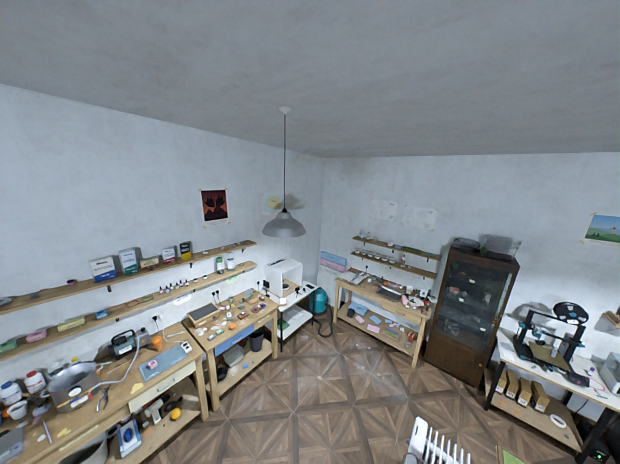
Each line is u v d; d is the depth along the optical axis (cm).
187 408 195.7
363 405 220.3
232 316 226.0
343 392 232.7
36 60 83.9
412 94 91.9
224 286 250.4
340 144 223.1
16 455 110.3
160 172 177.0
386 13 49.6
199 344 201.7
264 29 57.7
